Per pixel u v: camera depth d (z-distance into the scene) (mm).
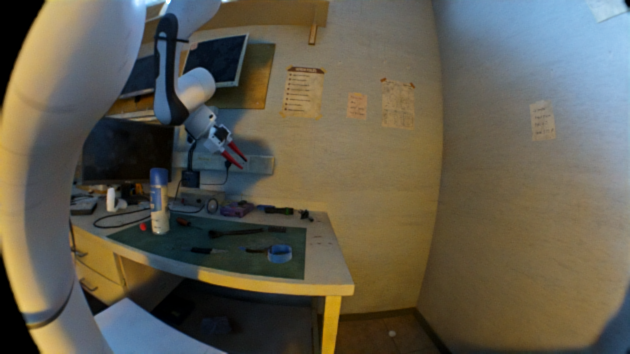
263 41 964
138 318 184
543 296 364
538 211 473
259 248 483
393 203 1120
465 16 764
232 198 974
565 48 270
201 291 1014
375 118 1075
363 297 1144
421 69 1090
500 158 683
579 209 302
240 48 782
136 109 859
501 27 543
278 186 1037
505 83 612
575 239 300
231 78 792
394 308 1181
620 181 152
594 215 241
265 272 369
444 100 1103
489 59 678
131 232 374
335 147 1059
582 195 295
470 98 863
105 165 489
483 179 787
